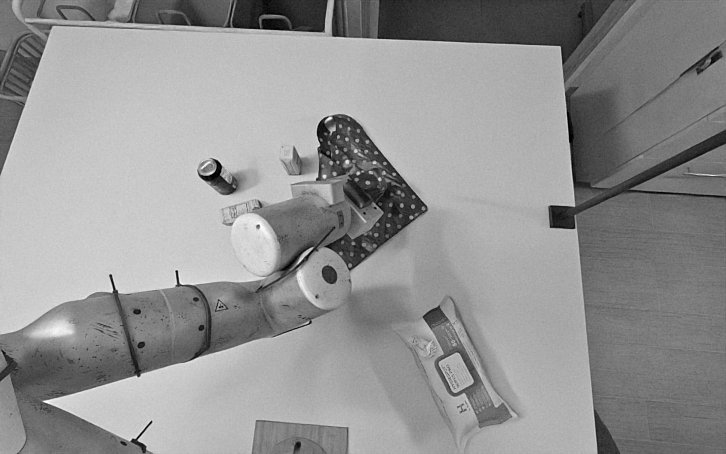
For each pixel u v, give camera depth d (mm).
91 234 900
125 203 919
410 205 876
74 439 302
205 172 805
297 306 497
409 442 764
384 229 874
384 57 1015
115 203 920
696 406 1477
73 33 1061
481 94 978
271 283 507
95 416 791
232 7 1170
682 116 1156
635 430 1460
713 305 1578
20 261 886
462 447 717
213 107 986
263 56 1025
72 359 354
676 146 1221
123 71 1023
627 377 1511
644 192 1719
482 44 1019
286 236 483
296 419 781
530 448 756
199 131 968
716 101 1042
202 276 866
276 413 785
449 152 936
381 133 954
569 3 2014
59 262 883
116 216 911
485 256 863
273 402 791
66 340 355
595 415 1471
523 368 797
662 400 1486
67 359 352
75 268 878
